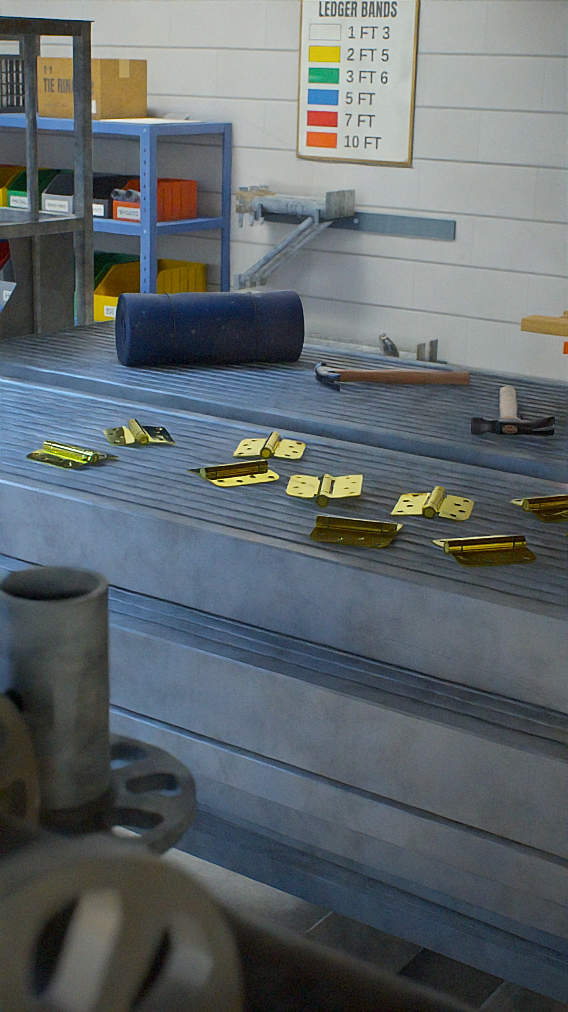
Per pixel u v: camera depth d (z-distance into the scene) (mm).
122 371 2806
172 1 5107
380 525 1855
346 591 1756
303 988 404
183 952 301
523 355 4645
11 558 2083
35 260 3186
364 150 4798
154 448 2261
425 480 2130
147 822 631
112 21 5274
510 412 2439
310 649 1798
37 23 3051
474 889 1618
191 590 1896
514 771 1552
